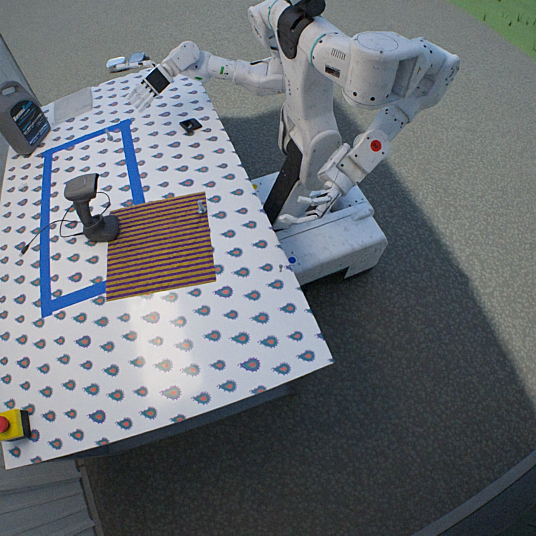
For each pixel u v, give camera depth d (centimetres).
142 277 85.1
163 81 96.9
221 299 82.2
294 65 72.7
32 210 96.9
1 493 77.0
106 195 98.1
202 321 79.8
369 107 62.2
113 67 255.1
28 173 105.0
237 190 97.3
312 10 58.3
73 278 85.4
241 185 98.1
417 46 52.9
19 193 100.7
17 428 62.6
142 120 114.1
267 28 78.8
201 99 118.5
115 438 67.5
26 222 94.8
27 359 75.2
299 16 62.6
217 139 107.6
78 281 85.0
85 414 69.7
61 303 82.1
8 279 85.6
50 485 102.7
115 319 80.1
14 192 101.1
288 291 82.9
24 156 109.5
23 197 99.8
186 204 95.3
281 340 77.5
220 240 89.7
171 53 97.5
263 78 103.2
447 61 63.4
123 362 75.4
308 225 134.9
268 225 91.6
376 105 62.2
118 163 104.2
